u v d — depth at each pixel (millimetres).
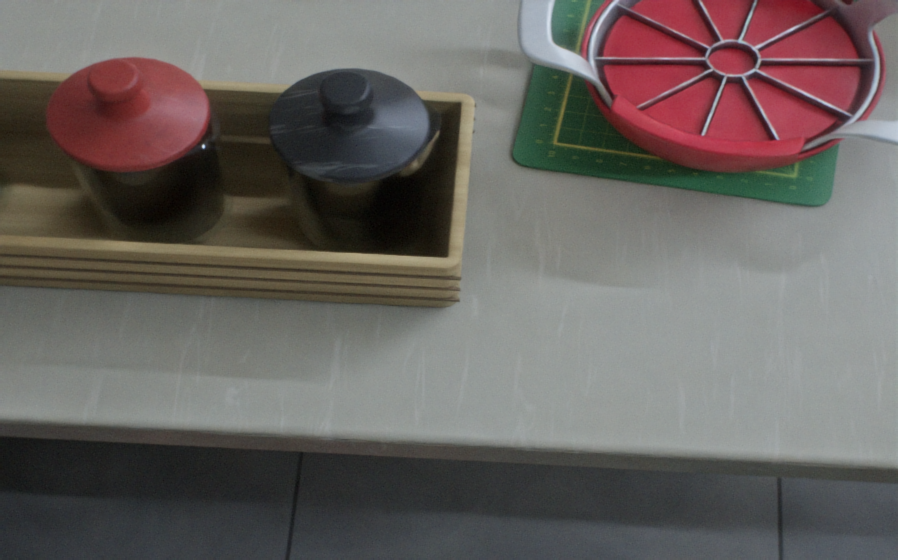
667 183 676
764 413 630
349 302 647
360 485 1370
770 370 639
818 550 1348
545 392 633
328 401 630
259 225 661
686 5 689
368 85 552
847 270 660
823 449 623
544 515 1360
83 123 572
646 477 1377
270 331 644
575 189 677
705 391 634
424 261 603
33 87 647
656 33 682
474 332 645
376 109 574
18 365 636
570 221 670
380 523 1355
